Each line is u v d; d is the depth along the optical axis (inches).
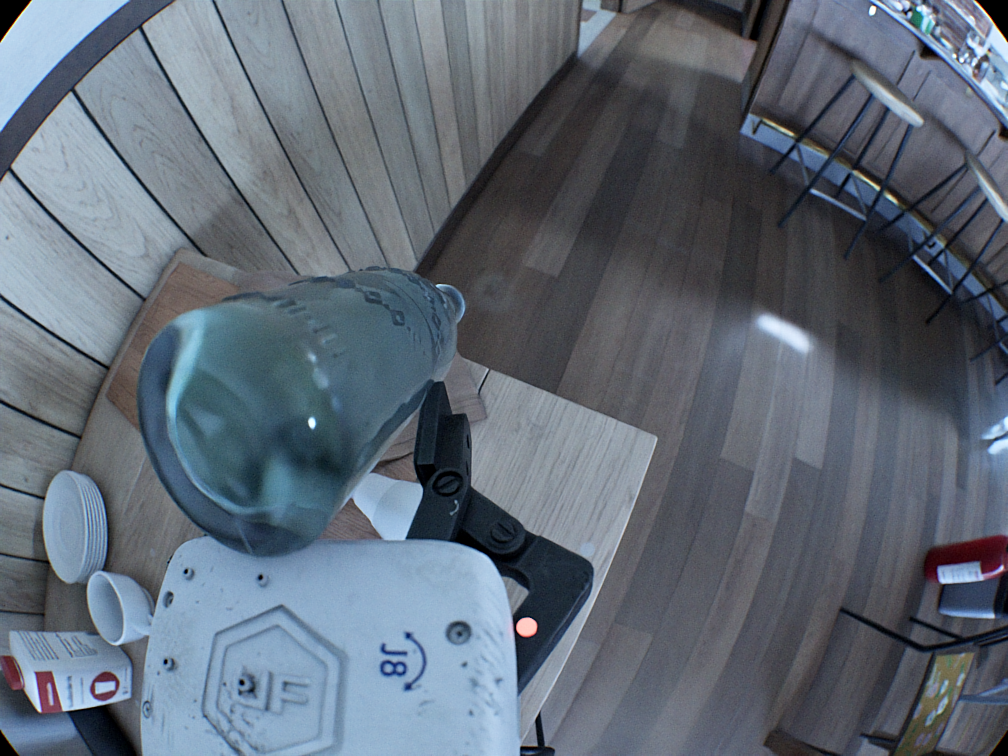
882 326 50.47
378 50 25.90
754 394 47.64
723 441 45.97
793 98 51.50
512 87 52.14
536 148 61.89
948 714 14.76
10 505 9.96
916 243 56.97
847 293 52.44
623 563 42.06
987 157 27.83
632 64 72.30
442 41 32.36
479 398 15.27
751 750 32.31
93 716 8.37
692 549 42.12
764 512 42.88
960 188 38.80
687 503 43.84
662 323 51.06
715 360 49.26
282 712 2.43
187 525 13.92
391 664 2.80
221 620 3.03
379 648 2.91
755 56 62.12
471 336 51.07
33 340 10.93
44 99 5.91
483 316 51.90
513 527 4.54
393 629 3.04
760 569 40.69
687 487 44.42
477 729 2.44
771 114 57.19
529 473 14.50
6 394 9.58
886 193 49.85
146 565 13.23
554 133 63.21
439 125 40.44
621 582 41.39
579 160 60.79
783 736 30.62
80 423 15.23
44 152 7.70
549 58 59.05
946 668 17.78
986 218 37.59
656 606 40.26
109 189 12.67
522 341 50.68
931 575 35.05
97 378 15.96
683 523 43.13
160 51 10.79
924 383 46.97
